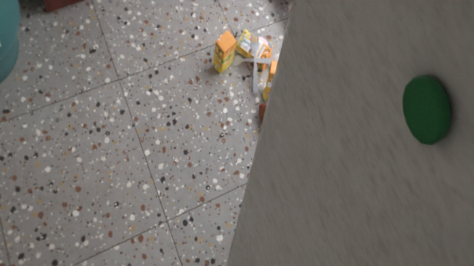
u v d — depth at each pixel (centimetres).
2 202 134.7
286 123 45.9
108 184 140.9
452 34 25.7
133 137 148.2
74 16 163.7
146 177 143.4
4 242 130.4
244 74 163.2
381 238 36.2
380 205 35.4
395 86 30.8
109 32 162.9
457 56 25.8
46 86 151.4
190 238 137.6
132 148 146.6
